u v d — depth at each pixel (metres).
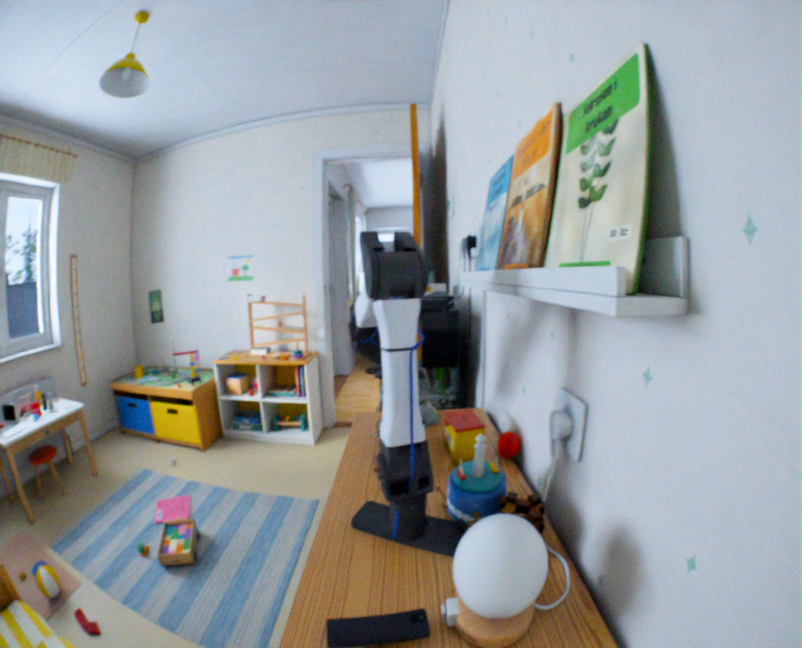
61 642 0.233
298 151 2.557
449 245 1.835
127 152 2.320
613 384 0.353
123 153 2.303
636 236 0.234
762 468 0.115
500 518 0.320
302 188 2.593
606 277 0.233
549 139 0.455
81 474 1.465
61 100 1.081
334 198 4.058
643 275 0.277
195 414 2.166
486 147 0.923
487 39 0.768
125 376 2.353
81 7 0.571
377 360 0.814
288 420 2.568
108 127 1.749
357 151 2.546
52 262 1.587
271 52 1.629
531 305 0.646
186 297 2.697
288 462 2.197
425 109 2.513
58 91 0.982
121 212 2.435
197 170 2.567
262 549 1.335
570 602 0.311
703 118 0.164
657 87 0.214
